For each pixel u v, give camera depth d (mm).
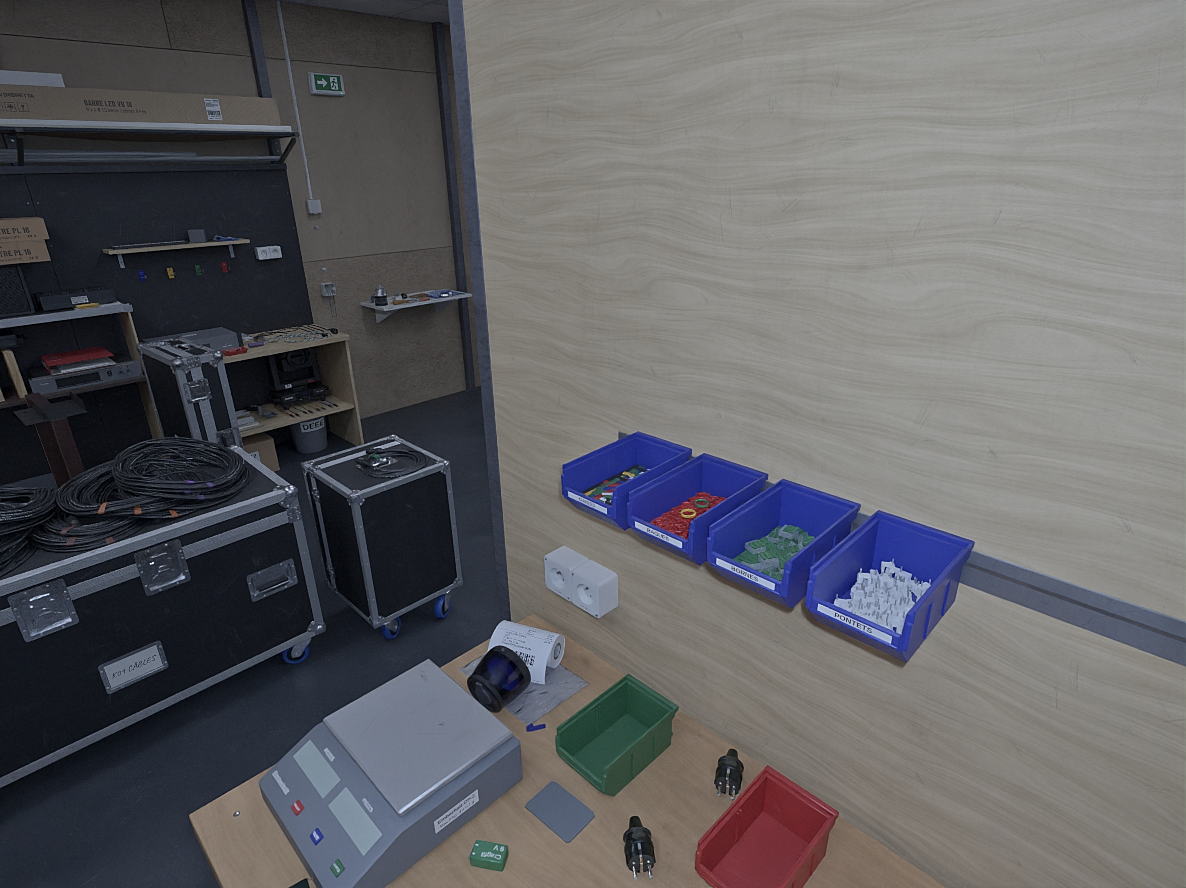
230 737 2233
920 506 743
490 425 1326
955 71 606
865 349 738
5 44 3259
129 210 3709
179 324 4024
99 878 1791
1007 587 698
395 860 842
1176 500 578
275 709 2346
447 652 2606
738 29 739
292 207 4306
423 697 1026
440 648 2628
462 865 874
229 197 4039
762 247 793
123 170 3634
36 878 1795
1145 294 555
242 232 4138
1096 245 569
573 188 985
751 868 859
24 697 1902
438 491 2602
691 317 897
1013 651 714
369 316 4952
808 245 751
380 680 2469
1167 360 556
